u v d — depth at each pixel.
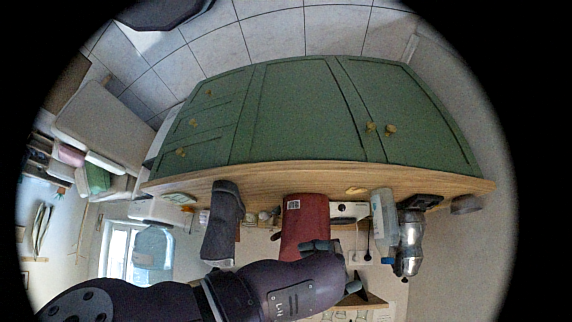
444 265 0.323
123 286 0.052
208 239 0.309
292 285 0.092
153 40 0.330
